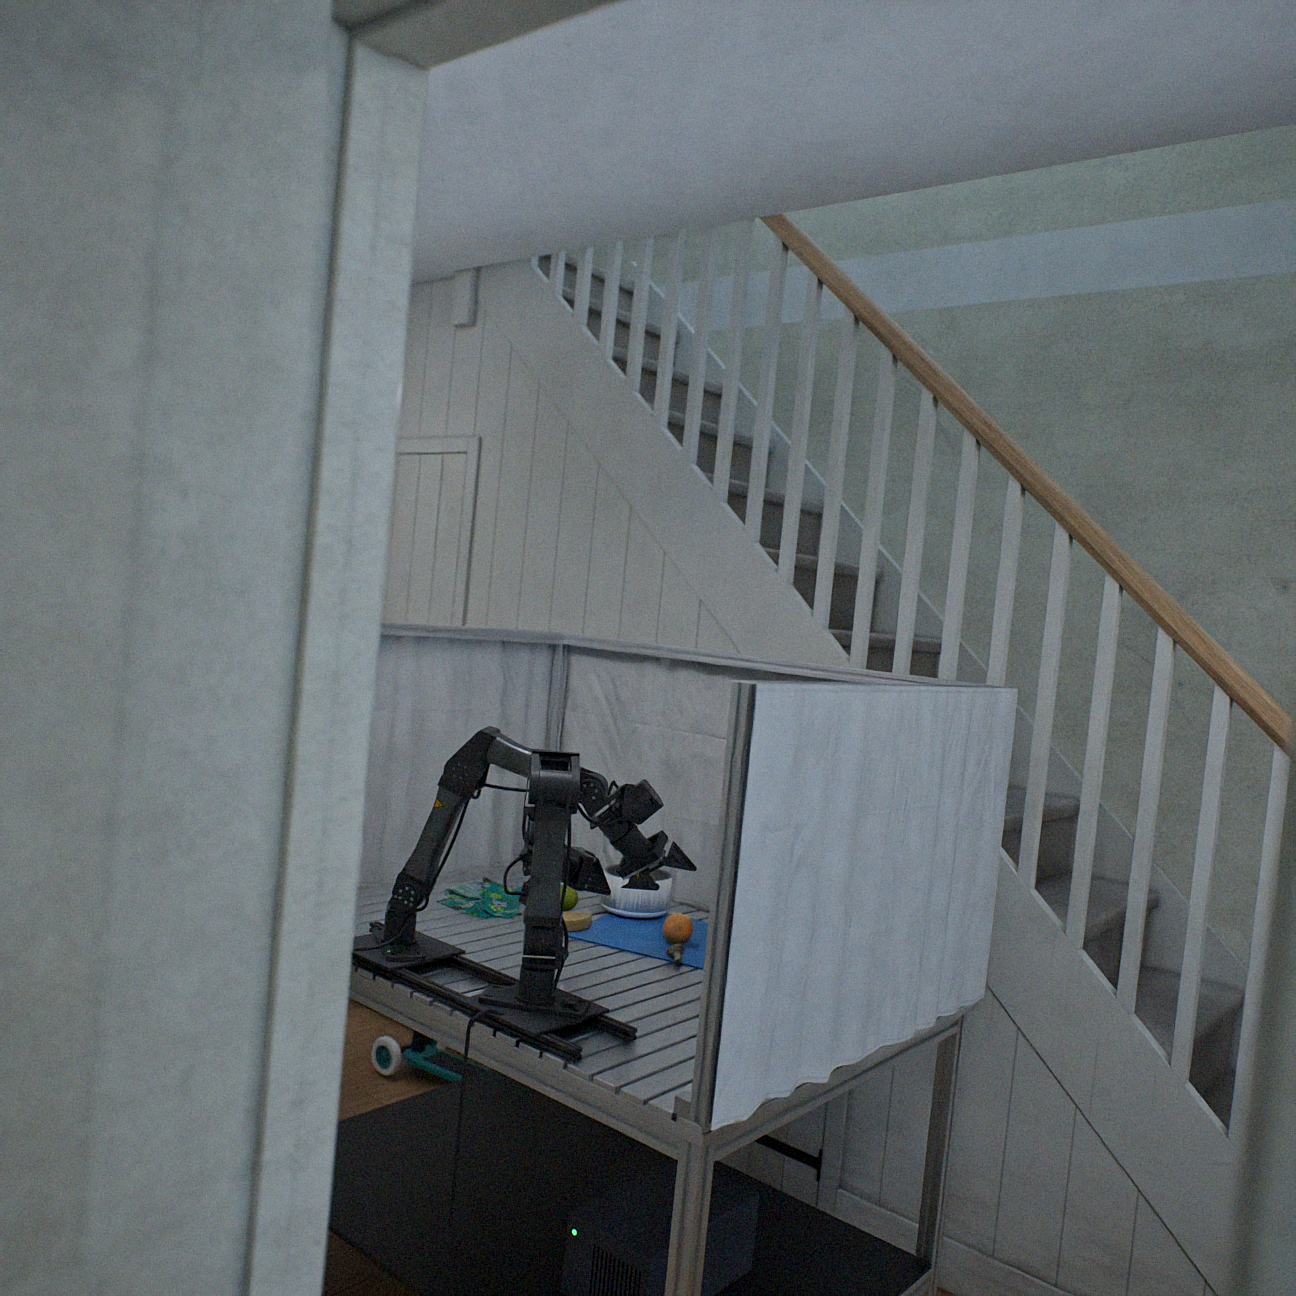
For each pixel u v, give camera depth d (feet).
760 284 13.648
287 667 3.185
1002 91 7.252
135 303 2.662
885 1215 8.997
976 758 7.177
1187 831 10.426
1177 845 10.477
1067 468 11.232
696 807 9.364
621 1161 8.652
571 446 11.519
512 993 6.523
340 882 3.398
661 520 10.721
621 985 7.196
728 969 5.261
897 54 6.915
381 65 3.181
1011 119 7.628
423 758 9.306
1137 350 10.842
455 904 8.646
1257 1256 1.500
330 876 3.368
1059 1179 8.187
